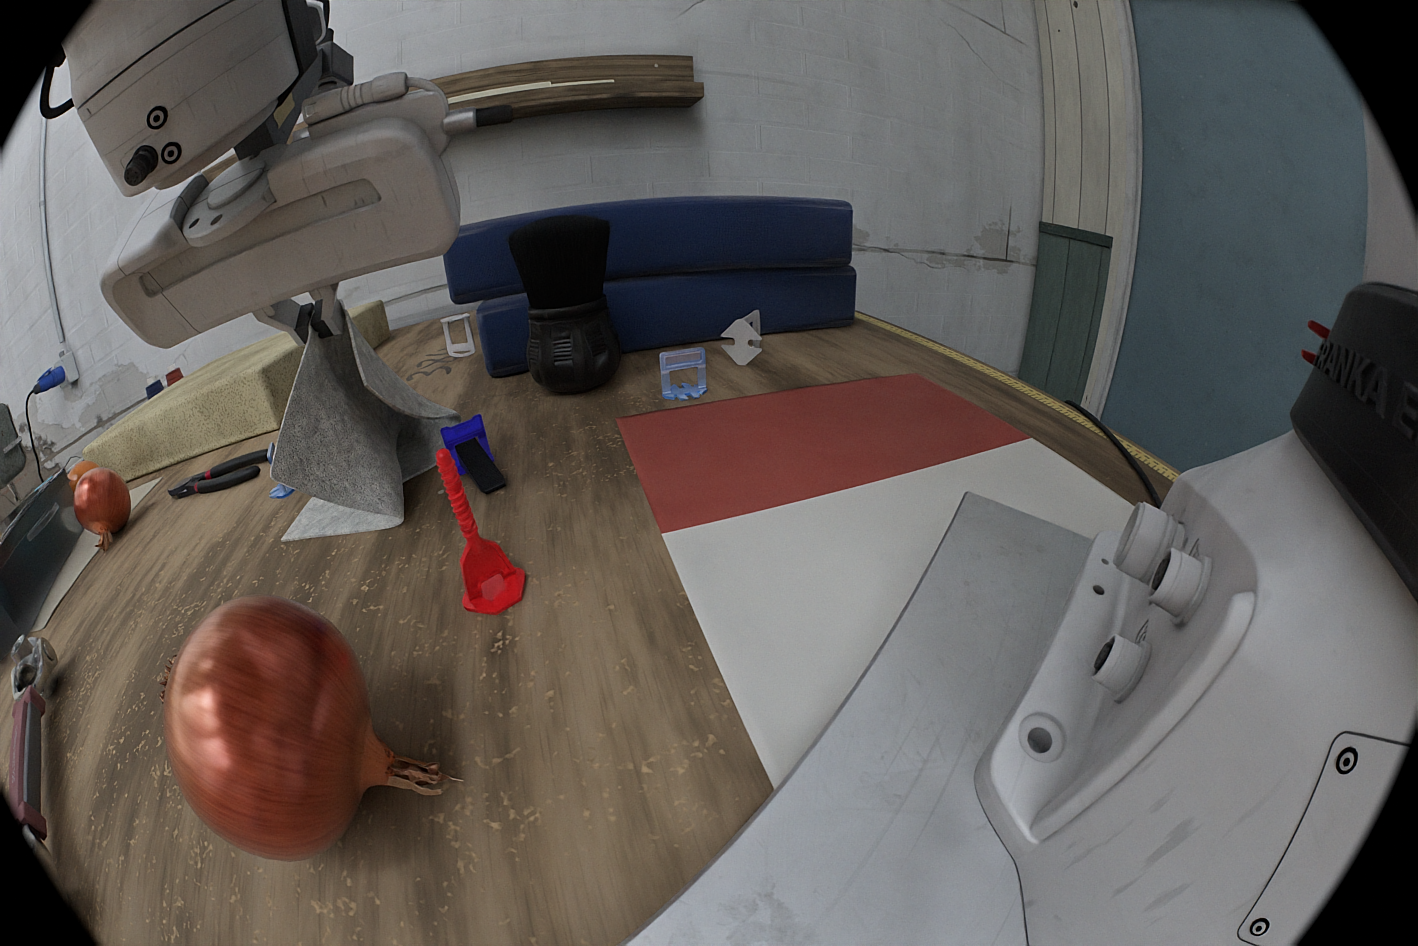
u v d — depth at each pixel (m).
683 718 0.134
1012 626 0.134
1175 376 0.898
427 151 0.131
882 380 0.380
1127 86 0.625
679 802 0.109
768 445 0.286
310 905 0.059
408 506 0.244
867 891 0.072
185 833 0.055
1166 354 0.914
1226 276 0.619
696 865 0.092
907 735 0.108
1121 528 0.187
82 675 0.078
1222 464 0.074
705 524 0.221
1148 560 0.088
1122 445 0.257
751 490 0.244
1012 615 0.138
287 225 0.123
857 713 0.117
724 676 0.147
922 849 0.078
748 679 0.146
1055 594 0.143
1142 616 0.091
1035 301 1.348
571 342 0.340
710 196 0.407
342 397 0.209
